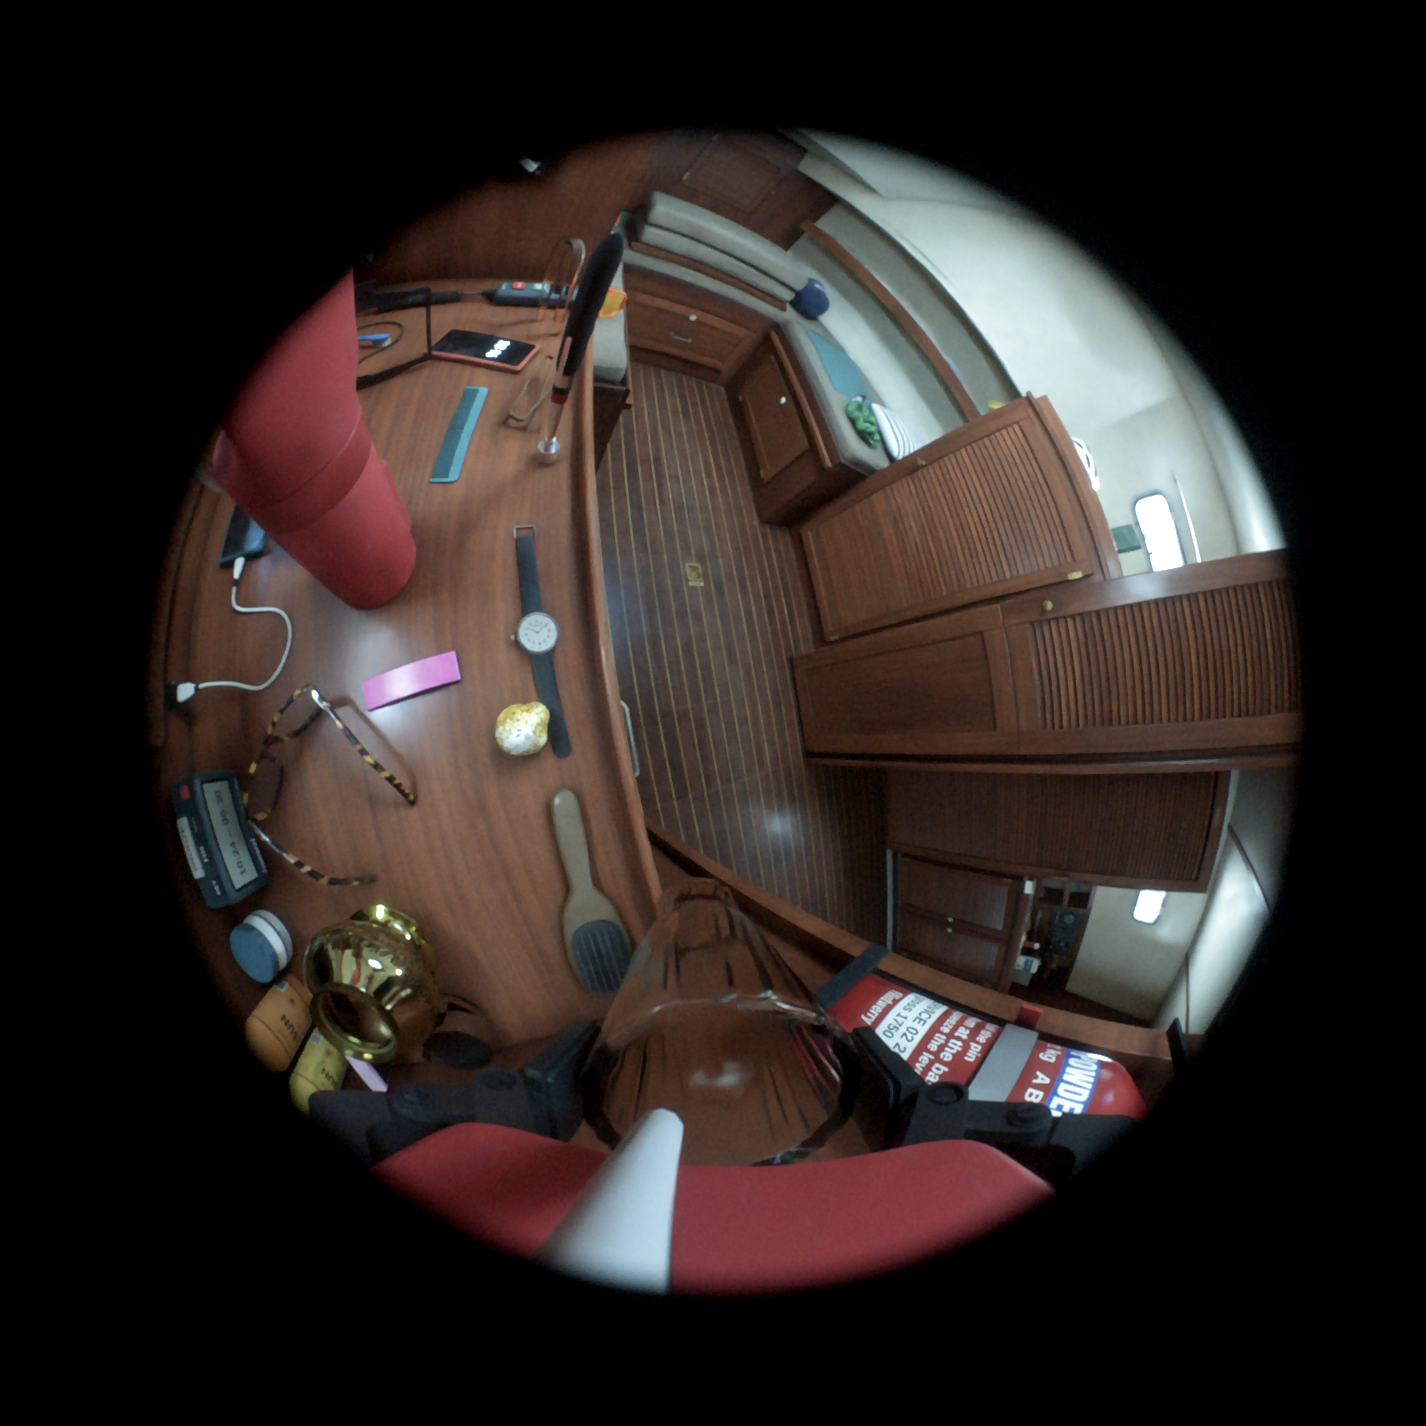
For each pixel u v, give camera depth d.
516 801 0.267
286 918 0.114
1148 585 0.383
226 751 0.096
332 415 0.055
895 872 1.909
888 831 1.821
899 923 1.830
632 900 0.315
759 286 0.817
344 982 0.093
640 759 1.141
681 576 1.268
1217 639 0.243
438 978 0.197
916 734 1.060
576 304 0.122
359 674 0.193
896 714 1.119
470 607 0.253
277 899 0.112
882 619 1.262
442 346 0.188
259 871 0.099
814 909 1.537
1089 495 0.517
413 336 0.164
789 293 0.858
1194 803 0.470
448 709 0.240
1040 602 0.647
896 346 1.085
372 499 0.122
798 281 0.776
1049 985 1.173
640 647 1.166
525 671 0.280
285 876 0.125
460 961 0.214
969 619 0.837
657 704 1.187
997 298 0.461
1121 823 0.751
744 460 1.491
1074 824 0.938
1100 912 0.991
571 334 0.146
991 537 0.829
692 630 1.279
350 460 0.085
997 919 1.269
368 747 0.196
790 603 1.565
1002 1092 0.072
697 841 1.230
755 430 1.352
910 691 1.058
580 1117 0.050
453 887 0.225
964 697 0.896
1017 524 0.743
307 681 0.161
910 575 1.120
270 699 0.135
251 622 0.117
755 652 1.431
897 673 1.091
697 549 1.314
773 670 1.477
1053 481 0.593
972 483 0.821
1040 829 1.074
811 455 1.157
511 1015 0.227
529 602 0.279
